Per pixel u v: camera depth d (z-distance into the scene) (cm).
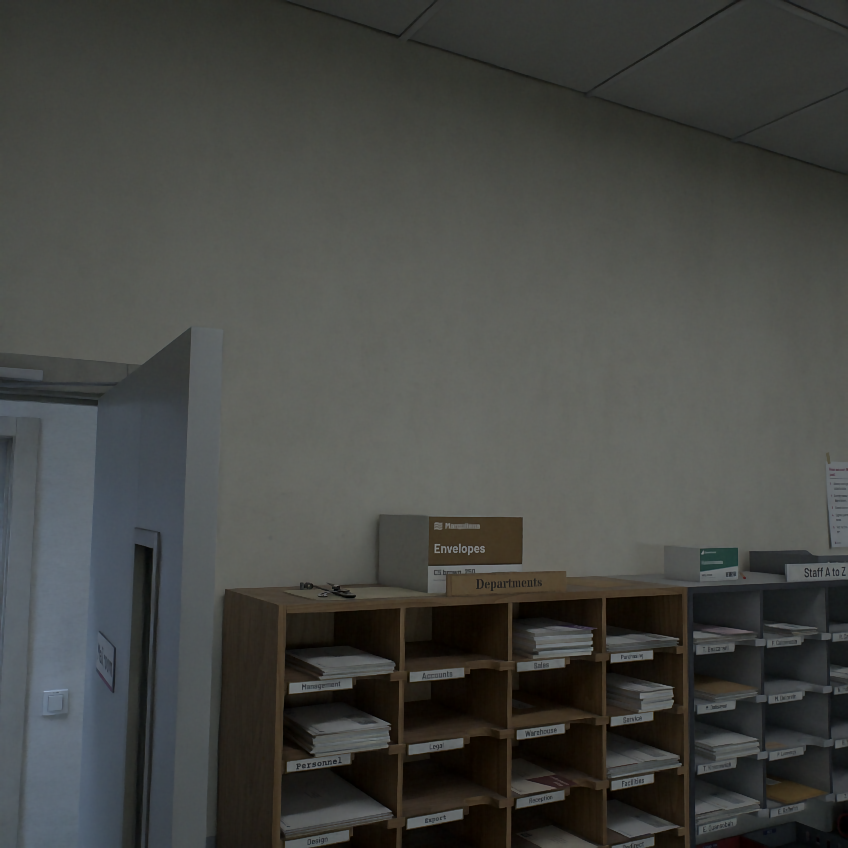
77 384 172.9
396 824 177.3
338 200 220.6
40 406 324.1
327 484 213.9
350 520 216.2
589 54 239.2
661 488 267.8
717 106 268.7
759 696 231.2
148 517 128.0
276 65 214.8
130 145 196.1
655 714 225.8
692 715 218.9
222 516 200.6
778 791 241.1
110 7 196.0
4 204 182.6
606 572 255.0
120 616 145.9
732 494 282.9
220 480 201.0
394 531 209.8
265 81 213.1
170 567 112.2
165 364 122.4
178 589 107.3
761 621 233.8
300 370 212.5
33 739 315.4
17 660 313.2
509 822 190.9
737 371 287.9
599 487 255.9
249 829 175.5
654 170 275.6
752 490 287.6
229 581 200.4
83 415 331.3
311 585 197.2
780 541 292.6
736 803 226.6
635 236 269.7
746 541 284.6
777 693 234.4
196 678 106.0
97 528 177.9
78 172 190.2
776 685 244.9
